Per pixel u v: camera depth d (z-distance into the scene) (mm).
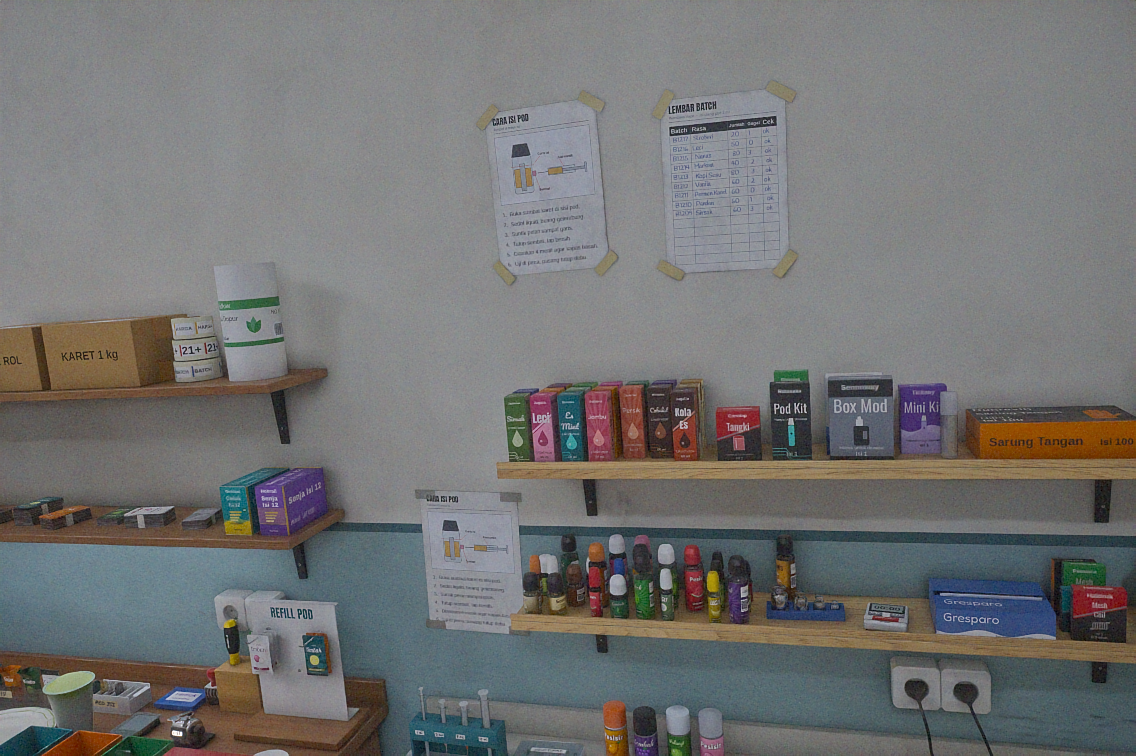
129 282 1830
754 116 1421
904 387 1350
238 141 1700
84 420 1927
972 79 1325
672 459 1447
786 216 1433
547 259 1561
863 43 1359
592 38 1475
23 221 1881
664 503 1578
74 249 1856
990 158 1336
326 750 1651
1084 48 1277
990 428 1266
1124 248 1306
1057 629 1326
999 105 1320
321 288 1703
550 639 1690
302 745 1666
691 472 1379
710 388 1519
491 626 1721
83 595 2015
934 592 1433
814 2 1369
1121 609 1253
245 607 1838
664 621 1436
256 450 1810
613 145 1495
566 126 1511
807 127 1403
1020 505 1408
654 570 1605
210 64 1689
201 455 1852
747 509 1536
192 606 1929
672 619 1459
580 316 1563
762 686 1584
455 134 1572
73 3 1753
